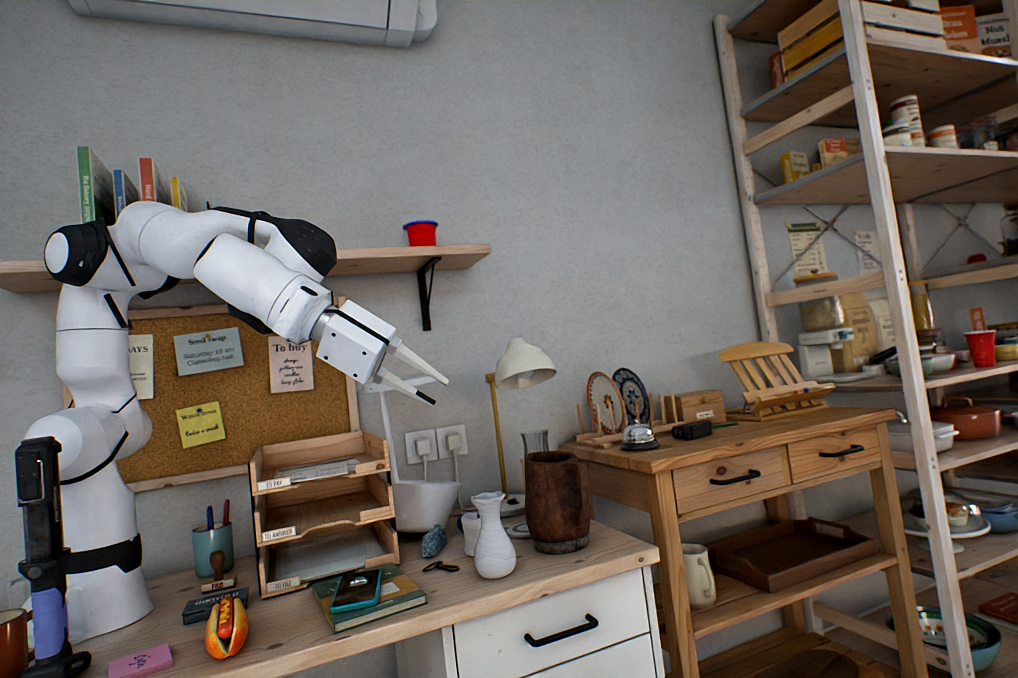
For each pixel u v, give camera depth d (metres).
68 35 1.328
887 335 2.100
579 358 1.742
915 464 1.562
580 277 1.774
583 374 1.741
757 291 2.006
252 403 1.379
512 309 1.676
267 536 1.044
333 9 1.454
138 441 1.102
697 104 2.033
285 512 1.278
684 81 2.022
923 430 1.528
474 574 1.030
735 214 2.044
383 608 0.891
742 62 2.140
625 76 1.926
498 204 1.696
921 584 2.195
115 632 0.968
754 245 2.000
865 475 2.146
